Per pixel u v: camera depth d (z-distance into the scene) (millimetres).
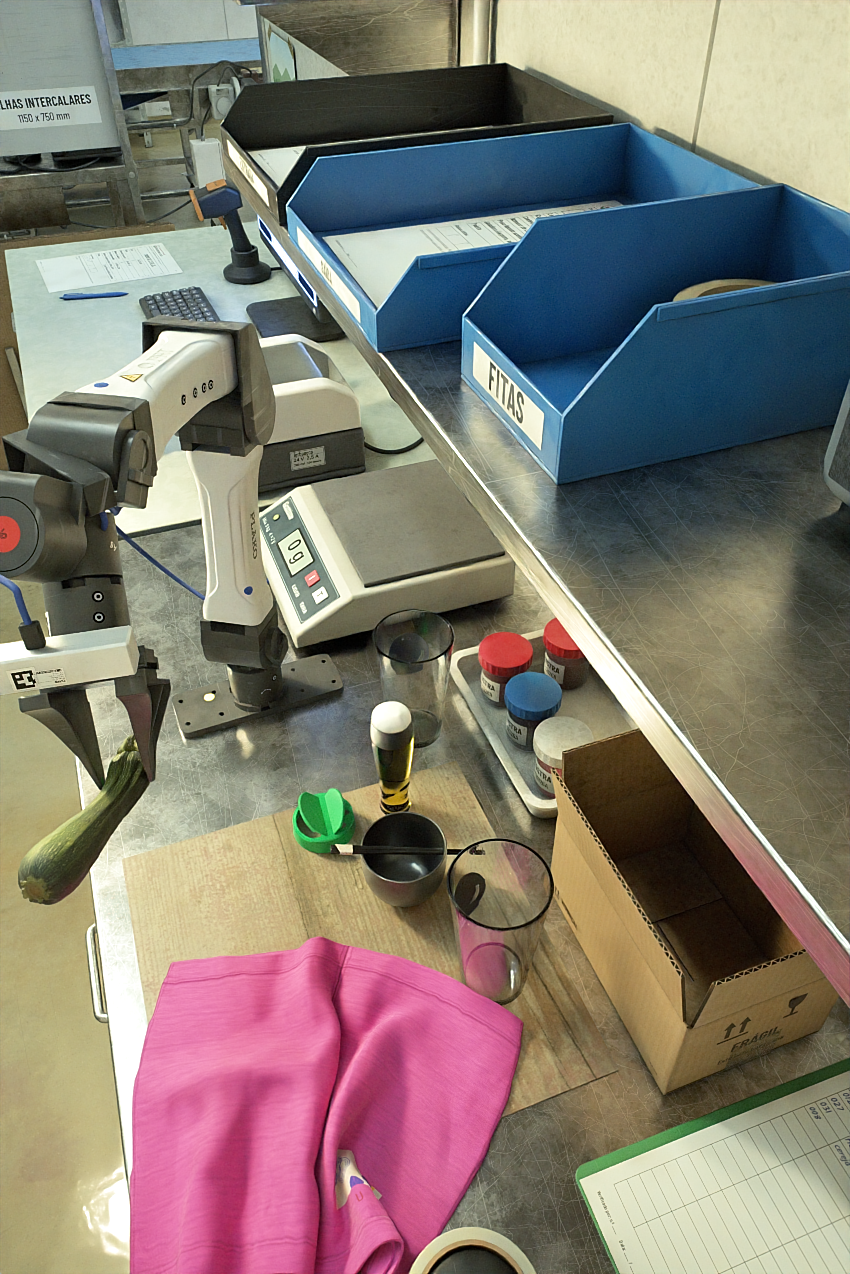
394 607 1223
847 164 718
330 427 1464
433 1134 779
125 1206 1565
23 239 2782
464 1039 836
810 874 359
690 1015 851
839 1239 727
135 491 698
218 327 845
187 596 1313
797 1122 788
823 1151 772
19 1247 1524
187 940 916
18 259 2263
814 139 742
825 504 546
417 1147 772
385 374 697
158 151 6153
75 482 657
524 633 1253
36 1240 1531
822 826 375
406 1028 837
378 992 864
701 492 556
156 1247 724
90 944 1023
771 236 684
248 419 905
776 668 443
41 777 2241
